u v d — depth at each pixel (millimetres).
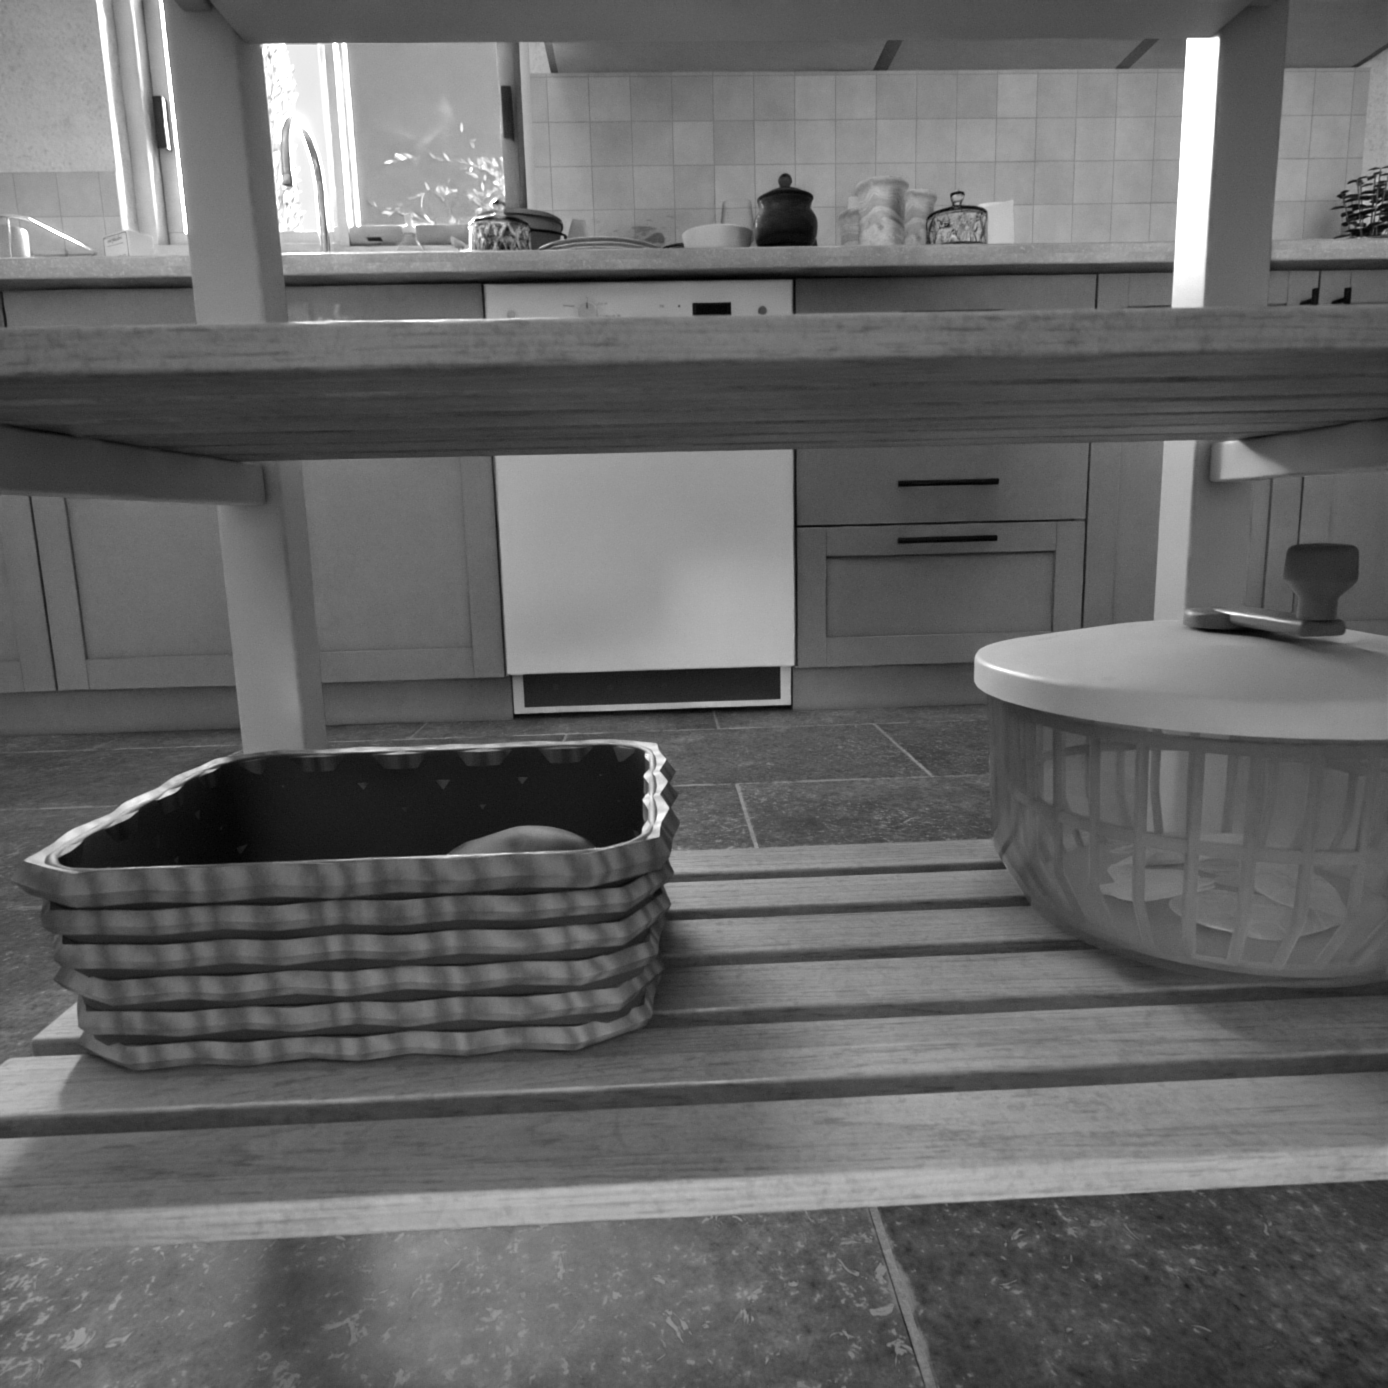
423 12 562
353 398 331
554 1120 358
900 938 506
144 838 467
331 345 272
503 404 355
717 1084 380
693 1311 491
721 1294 502
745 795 1421
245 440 464
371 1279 518
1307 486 1958
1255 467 601
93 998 392
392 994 398
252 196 598
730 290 1824
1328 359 297
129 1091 384
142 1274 525
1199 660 447
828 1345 469
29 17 2226
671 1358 464
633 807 569
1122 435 574
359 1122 360
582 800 577
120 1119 371
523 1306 497
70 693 1980
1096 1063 387
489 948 388
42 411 342
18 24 2227
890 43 2188
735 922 531
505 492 1873
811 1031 416
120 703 1988
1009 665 499
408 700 2013
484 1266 525
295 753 572
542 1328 483
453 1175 329
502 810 575
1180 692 416
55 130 2268
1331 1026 409
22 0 2219
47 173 2276
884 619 1975
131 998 387
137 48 2315
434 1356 468
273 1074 393
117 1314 499
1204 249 631
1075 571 1967
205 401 329
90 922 379
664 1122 355
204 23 580
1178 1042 400
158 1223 316
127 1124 372
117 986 386
